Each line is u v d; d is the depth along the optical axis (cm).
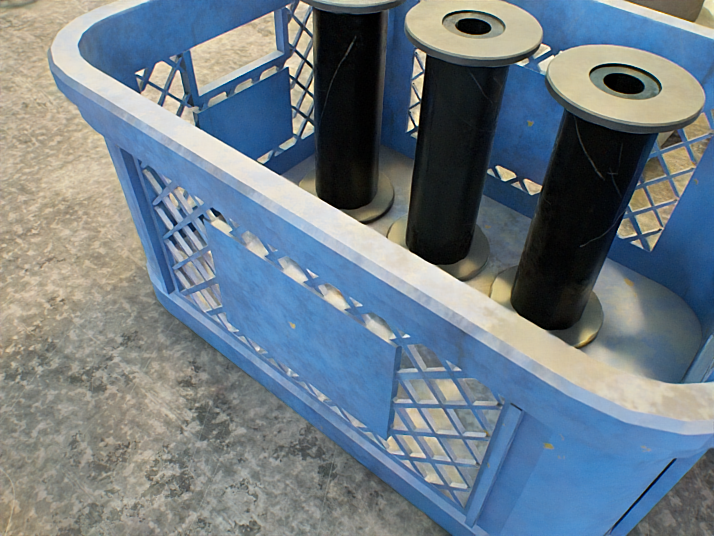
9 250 50.5
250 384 42.7
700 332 45.9
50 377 42.5
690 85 34.1
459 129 40.3
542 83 46.8
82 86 32.1
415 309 23.6
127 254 50.7
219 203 30.5
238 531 36.0
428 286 23.4
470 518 32.5
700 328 46.1
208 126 47.2
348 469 38.8
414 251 49.0
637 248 48.7
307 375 37.0
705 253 45.2
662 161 44.2
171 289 43.4
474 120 39.9
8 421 40.1
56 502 36.7
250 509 36.9
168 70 70.7
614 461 24.7
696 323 46.4
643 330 45.8
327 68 44.5
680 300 48.0
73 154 59.5
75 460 38.5
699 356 40.0
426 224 46.5
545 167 50.3
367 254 24.5
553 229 39.2
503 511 31.1
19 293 47.5
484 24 39.0
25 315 46.1
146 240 42.1
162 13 40.1
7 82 67.7
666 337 45.4
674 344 45.0
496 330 22.1
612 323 46.1
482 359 22.7
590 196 36.5
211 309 41.7
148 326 45.8
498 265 49.8
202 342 45.0
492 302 23.0
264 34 77.5
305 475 38.4
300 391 39.3
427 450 33.0
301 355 35.9
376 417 34.1
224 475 38.2
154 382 42.6
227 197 28.3
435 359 43.3
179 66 42.9
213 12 43.1
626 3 41.6
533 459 26.8
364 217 52.2
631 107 32.3
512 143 51.1
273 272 32.4
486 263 49.5
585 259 39.9
